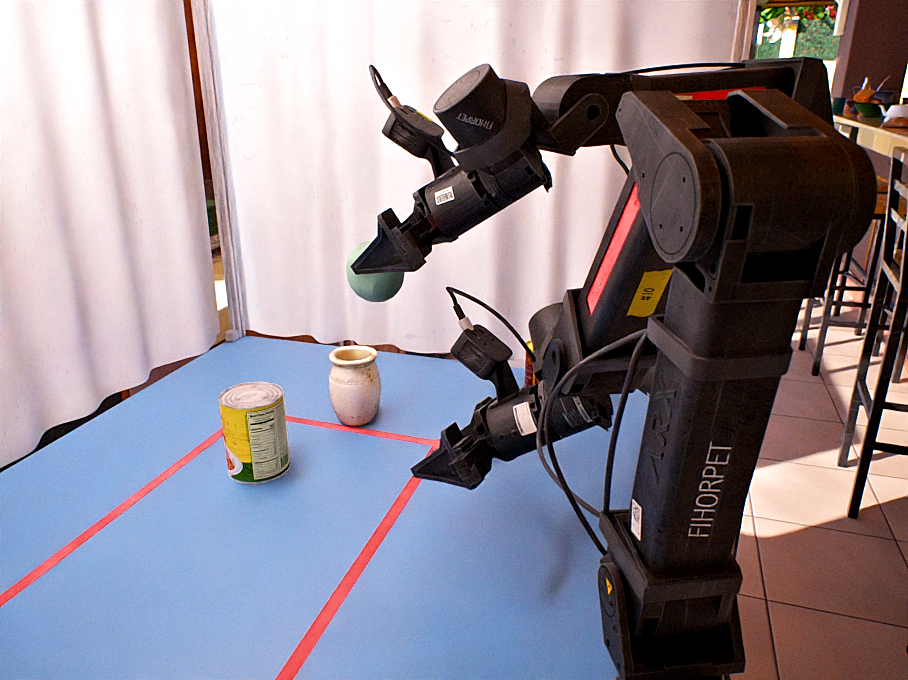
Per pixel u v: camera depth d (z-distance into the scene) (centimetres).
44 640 61.2
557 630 61.8
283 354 123.1
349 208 118.9
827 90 67.3
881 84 451.6
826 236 32.1
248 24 112.6
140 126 106.7
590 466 87.4
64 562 71.0
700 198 30.9
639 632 44.0
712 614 44.1
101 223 101.4
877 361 344.9
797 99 66.5
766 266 35.1
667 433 39.2
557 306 65.7
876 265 363.8
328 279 123.9
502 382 66.4
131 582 68.1
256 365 118.5
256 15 112.0
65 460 89.7
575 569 69.3
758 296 33.3
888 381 207.3
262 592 66.6
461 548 72.5
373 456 90.0
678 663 44.3
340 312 127.1
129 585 67.7
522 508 79.0
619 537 45.4
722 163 31.6
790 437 274.2
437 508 79.2
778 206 31.2
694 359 35.5
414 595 66.0
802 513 227.2
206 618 63.5
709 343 34.9
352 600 65.5
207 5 112.2
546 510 78.7
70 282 96.5
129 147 106.1
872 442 214.7
